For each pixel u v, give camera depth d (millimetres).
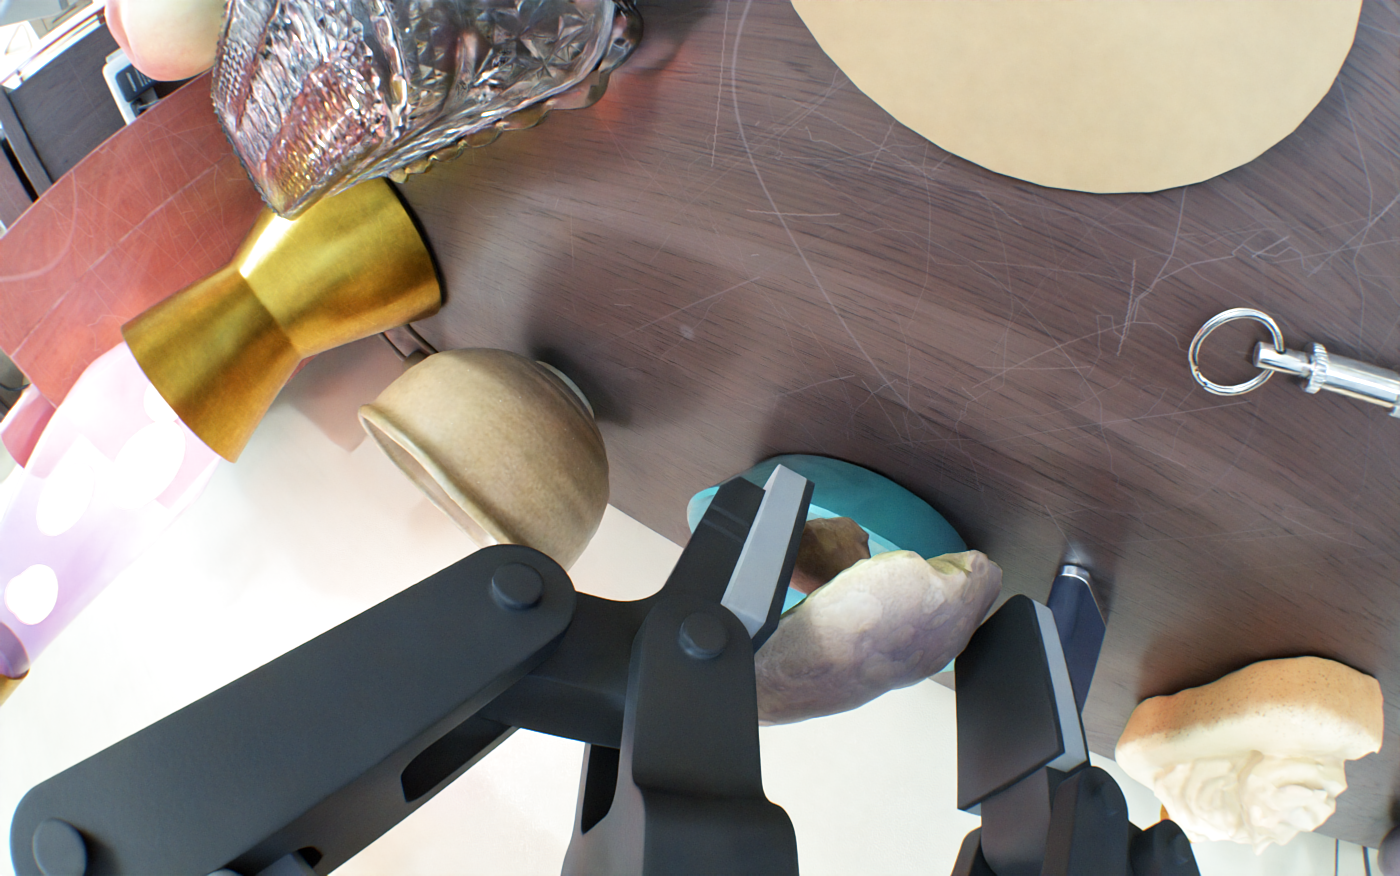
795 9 78
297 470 466
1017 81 67
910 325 122
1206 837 118
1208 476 95
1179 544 112
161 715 293
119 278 208
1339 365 54
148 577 379
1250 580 102
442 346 328
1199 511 102
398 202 210
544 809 296
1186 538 110
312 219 194
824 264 123
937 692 338
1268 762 92
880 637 69
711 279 149
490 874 264
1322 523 77
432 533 425
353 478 460
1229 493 93
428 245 233
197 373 166
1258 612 105
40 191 278
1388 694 76
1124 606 142
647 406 225
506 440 191
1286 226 54
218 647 345
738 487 87
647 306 174
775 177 113
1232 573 105
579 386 249
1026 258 92
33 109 222
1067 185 74
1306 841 185
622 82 113
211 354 172
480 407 191
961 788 71
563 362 240
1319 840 179
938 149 87
